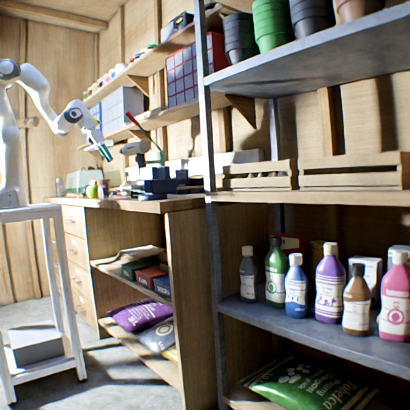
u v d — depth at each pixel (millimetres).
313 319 953
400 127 1000
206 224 1232
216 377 1277
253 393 1178
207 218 1150
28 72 1411
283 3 917
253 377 1204
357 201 714
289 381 1086
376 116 1064
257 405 1101
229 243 1307
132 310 1827
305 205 1345
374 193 679
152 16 2160
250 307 1096
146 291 1338
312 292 1184
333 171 997
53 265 1704
